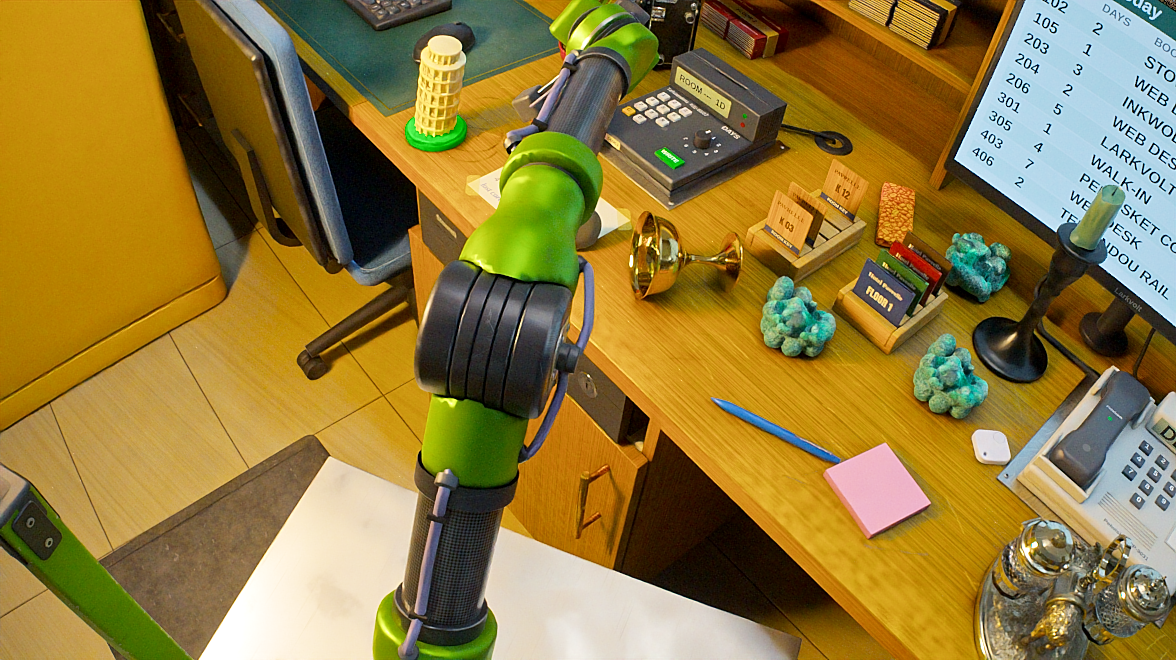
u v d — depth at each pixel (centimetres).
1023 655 66.0
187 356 171.0
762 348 87.8
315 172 111.4
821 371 86.6
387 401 169.5
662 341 87.1
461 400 44.3
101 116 131.5
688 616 85.2
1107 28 71.3
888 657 144.0
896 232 99.7
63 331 151.6
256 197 130.8
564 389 45.6
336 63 114.4
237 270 187.9
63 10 113.8
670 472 105.6
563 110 53.6
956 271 94.1
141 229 152.5
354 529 87.7
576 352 44.4
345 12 123.8
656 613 85.1
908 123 118.4
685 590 149.5
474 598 48.1
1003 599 69.5
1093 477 74.3
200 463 155.3
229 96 116.9
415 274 124.7
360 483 91.3
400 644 47.0
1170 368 92.3
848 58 128.5
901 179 109.3
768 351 87.6
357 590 83.3
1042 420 85.2
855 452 80.5
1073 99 78.1
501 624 82.8
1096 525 73.7
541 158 48.4
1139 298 82.4
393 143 103.7
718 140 105.6
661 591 86.7
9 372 146.2
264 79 97.5
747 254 96.7
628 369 84.3
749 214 101.2
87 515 144.8
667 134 105.4
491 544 47.5
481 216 96.5
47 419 156.8
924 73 124.0
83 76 124.1
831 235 95.6
